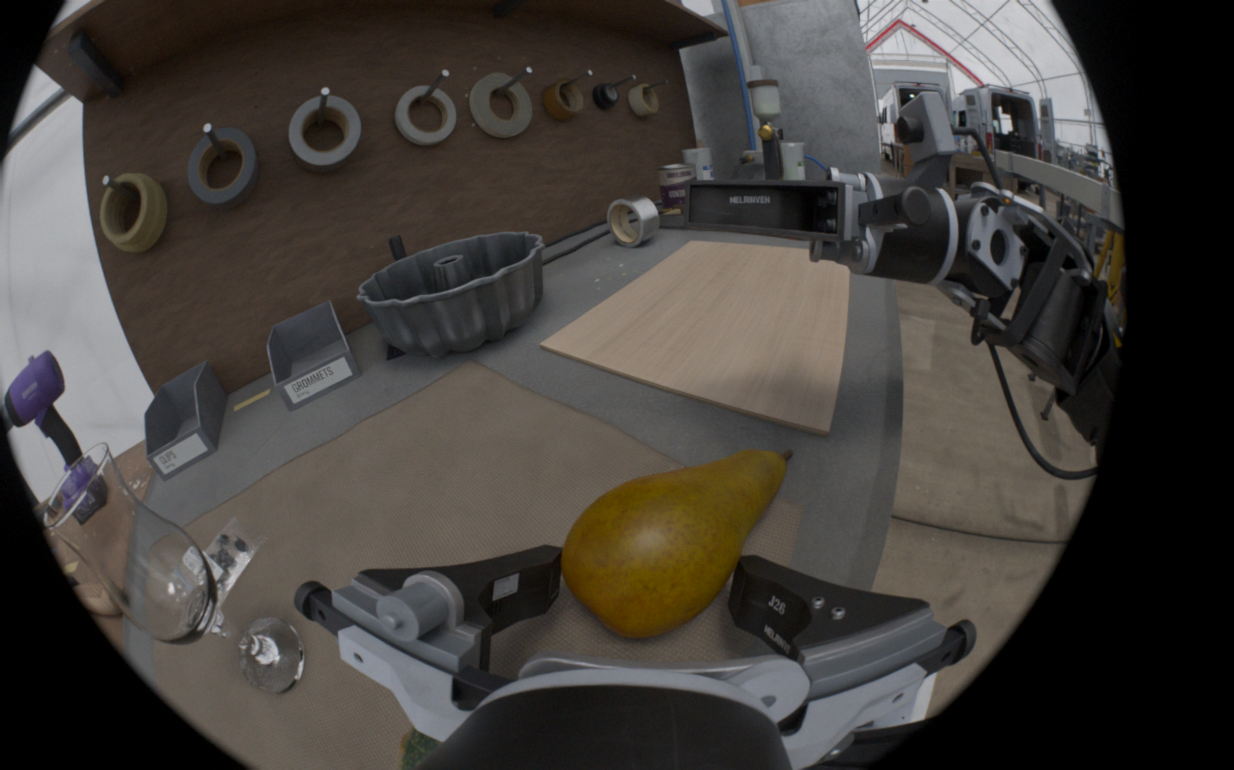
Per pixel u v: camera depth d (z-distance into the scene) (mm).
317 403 353
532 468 229
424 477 229
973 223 86
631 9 753
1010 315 905
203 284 363
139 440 409
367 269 569
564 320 446
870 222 99
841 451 165
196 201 336
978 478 452
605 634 110
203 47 267
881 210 89
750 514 113
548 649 105
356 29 456
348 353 388
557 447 245
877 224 98
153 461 187
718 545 92
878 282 336
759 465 138
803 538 125
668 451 219
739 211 163
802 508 142
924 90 4855
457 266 442
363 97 504
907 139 115
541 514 190
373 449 263
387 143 555
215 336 383
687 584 84
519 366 365
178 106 270
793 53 911
